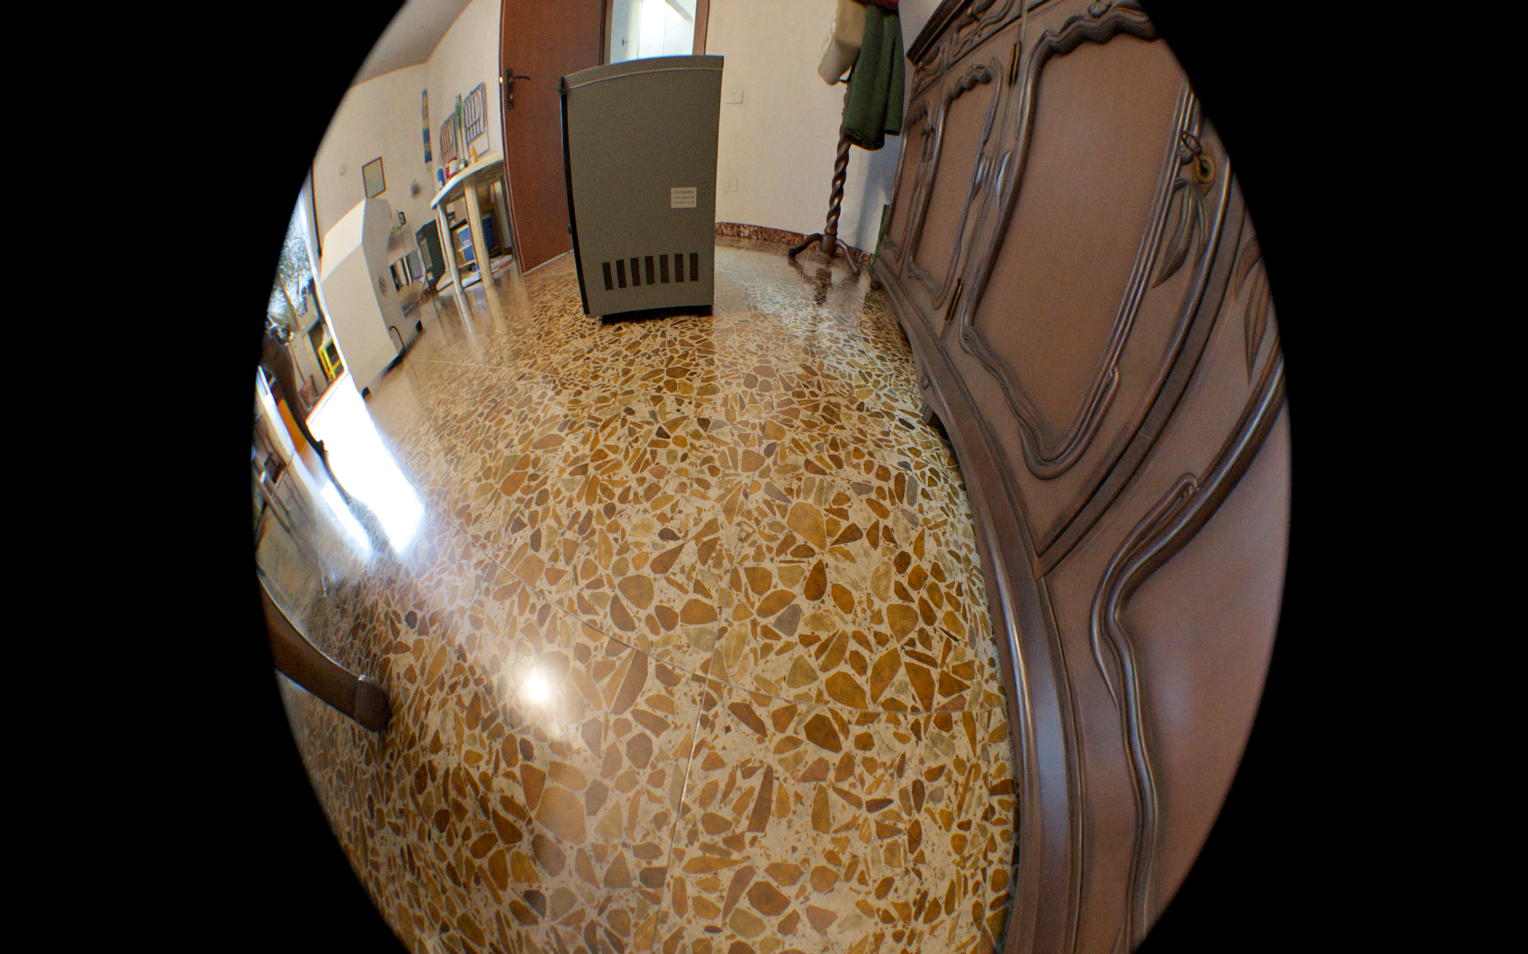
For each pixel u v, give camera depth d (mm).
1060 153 145
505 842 110
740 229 1707
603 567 340
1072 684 136
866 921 134
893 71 672
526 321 783
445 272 1618
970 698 282
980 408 375
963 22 226
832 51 704
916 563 405
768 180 1487
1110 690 92
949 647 327
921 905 136
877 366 767
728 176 1495
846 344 821
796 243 1712
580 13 533
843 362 745
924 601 368
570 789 180
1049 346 231
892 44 581
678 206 593
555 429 475
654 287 714
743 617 334
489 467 393
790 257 1462
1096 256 136
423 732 121
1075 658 142
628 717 244
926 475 525
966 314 417
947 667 310
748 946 119
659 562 359
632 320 779
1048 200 193
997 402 331
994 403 339
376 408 415
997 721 259
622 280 672
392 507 266
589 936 86
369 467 281
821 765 242
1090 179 113
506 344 678
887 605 361
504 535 328
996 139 264
